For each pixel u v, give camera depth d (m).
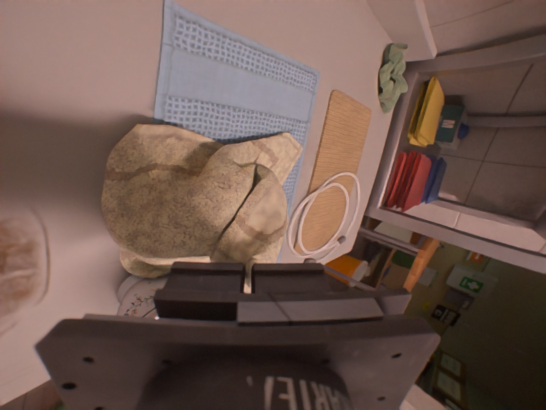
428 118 0.506
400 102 0.470
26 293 0.152
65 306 0.173
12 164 0.125
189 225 0.161
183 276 0.083
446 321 2.906
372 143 0.443
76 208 0.157
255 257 0.175
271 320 0.061
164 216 0.159
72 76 0.129
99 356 0.054
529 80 0.490
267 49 0.210
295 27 0.224
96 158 0.155
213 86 0.191
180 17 0.151
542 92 0.544
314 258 0.446
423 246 1.080
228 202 0.170
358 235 3.184
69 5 0.120
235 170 0.173
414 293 3.233
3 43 0.111
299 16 0.222
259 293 0.077
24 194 0.133
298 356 0.056
